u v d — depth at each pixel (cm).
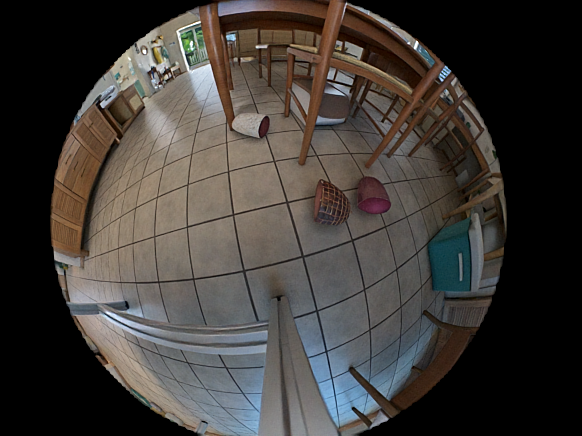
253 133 53.7
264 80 90.7
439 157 79.3
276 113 67.1
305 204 49.4
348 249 44.9
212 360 29.9
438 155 80.5
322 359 31.7
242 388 25.1
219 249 43.8
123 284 34.5
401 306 37.0
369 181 43.6
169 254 42.1
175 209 47.6
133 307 31.7
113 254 38.3
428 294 36.7
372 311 37.4
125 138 74.1
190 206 48.1
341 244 45.5
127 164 58.0
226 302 38.5
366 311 37.6
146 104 111.2
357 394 19.6
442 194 58.4
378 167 57.5
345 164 56.2
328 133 62.6
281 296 38.8
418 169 62.1
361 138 64.0
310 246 45.0
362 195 42.8
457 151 56.9
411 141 74.1
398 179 56.4
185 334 16.4
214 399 18.9
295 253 44.2
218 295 39.1
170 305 35.9
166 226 45.3
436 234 47.5
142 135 68.8
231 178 52.0
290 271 42.5
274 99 73.9
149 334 14.8
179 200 48.8
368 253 44.5
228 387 24.5
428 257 43.3
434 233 47.5
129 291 34.1
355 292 40.2
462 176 55.7
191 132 62.6
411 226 48.3
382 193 39.0
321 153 57.5
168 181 51.7
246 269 42.4
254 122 49.6
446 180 66.3
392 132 33.2
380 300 38.7
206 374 26.3
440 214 52.0
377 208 42.5
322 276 42.1
